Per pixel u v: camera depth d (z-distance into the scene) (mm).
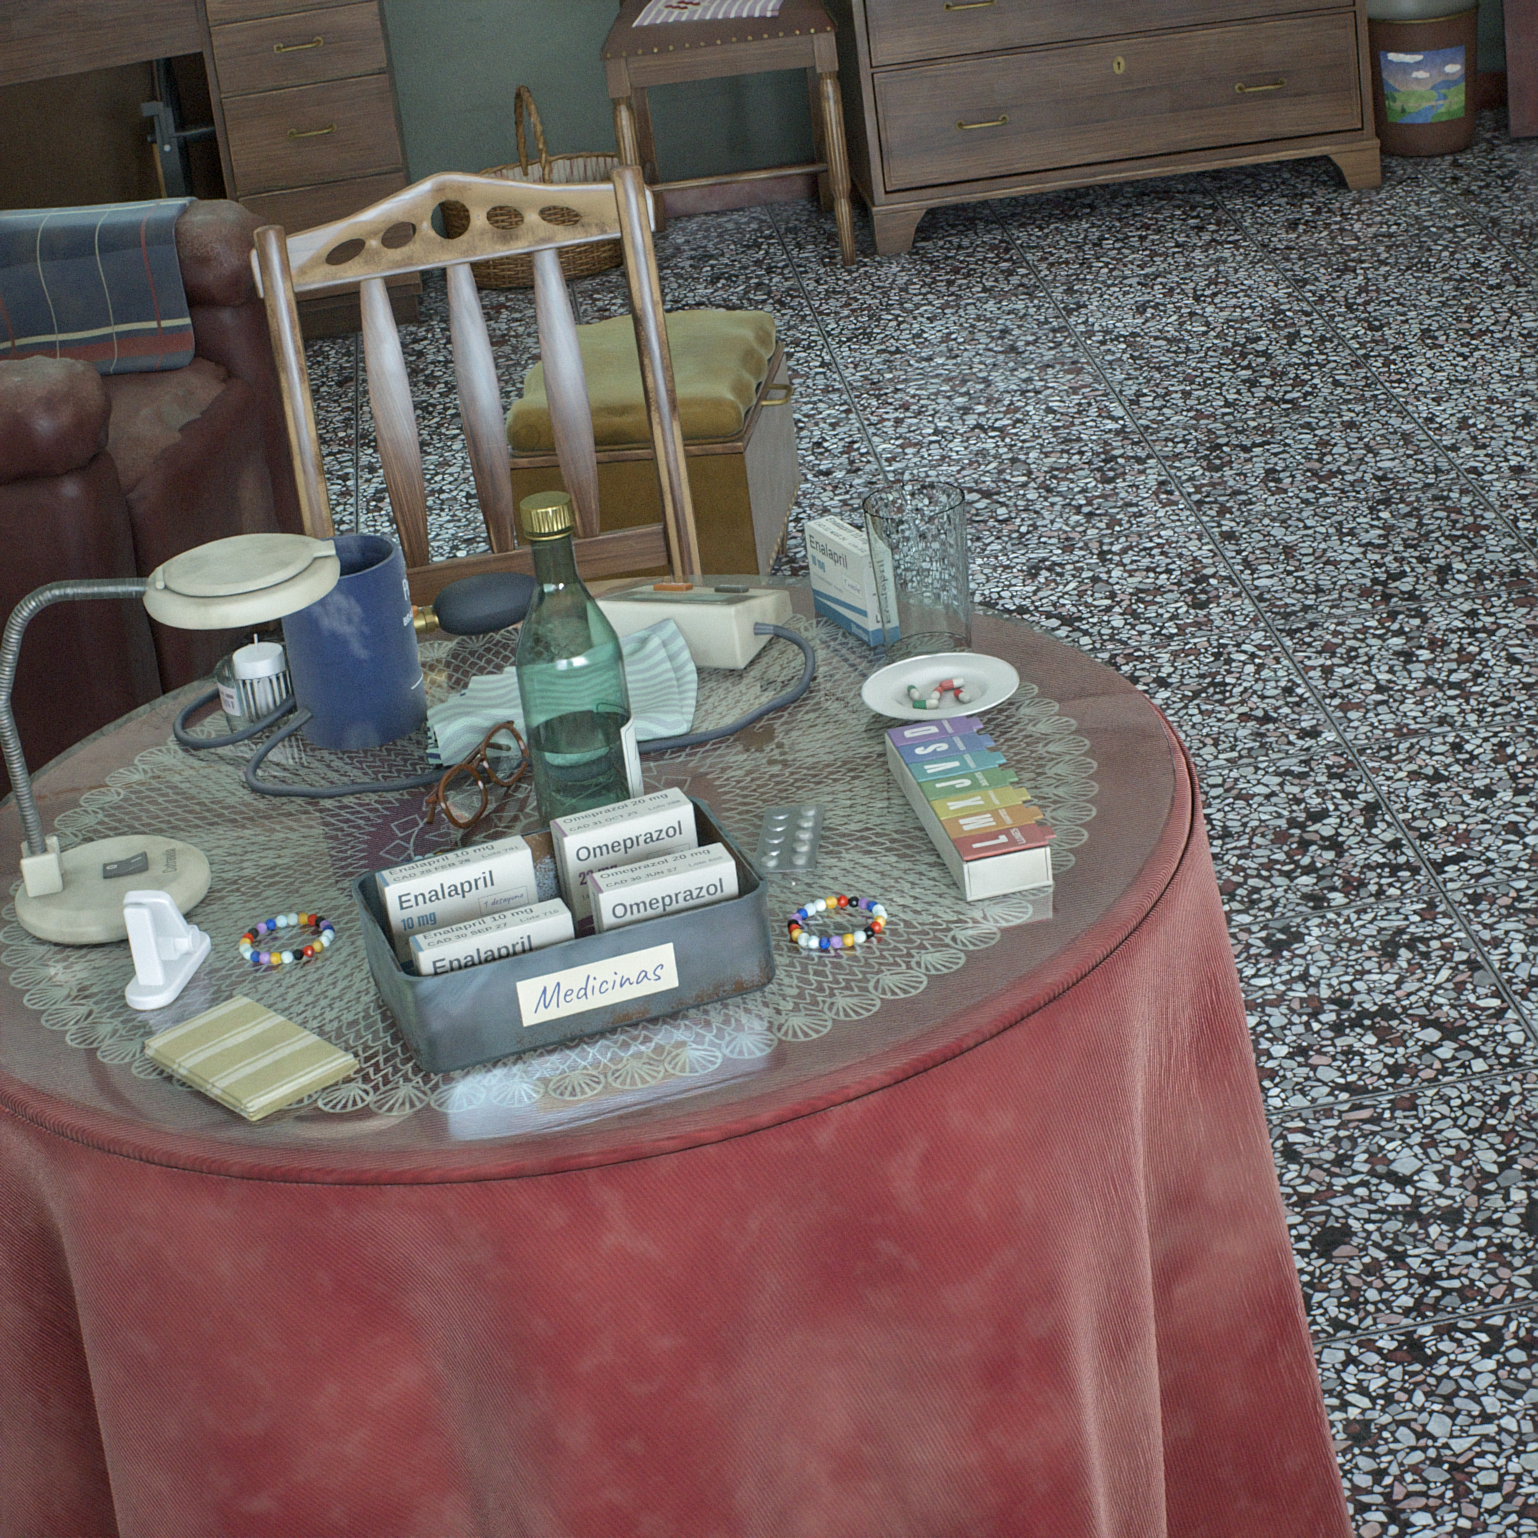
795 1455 2194
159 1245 2120
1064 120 6202
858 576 2637
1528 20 6396
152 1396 2159
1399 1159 3307
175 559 2360
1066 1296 2185
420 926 2211
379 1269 2092
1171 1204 2403
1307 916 3780
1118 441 5223
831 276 6183
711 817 2251
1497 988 3582
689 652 2635
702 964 2148
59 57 5947
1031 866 2248
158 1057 2170
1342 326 5600
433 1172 2047
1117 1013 2214
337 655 2563
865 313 5958
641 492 4550
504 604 2750
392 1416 2147
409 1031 2123
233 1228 2092
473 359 3343
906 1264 2133
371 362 3332
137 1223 2123
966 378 5576
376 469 5524
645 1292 2065
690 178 6655
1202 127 6234
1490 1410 2922
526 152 6492
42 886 2376
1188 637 4516
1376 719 4218
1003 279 6045
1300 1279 3144
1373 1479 2858
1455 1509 2805
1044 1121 2159
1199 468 5078
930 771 2363
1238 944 3742
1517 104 6467
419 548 3386
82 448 4100
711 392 4522
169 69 6302
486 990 2108
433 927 2215
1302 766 4123
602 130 6598
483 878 2214
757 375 4657
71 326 4694
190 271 4654
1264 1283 2477
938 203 6233
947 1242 2128
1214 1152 2418
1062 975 2171
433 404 5792
